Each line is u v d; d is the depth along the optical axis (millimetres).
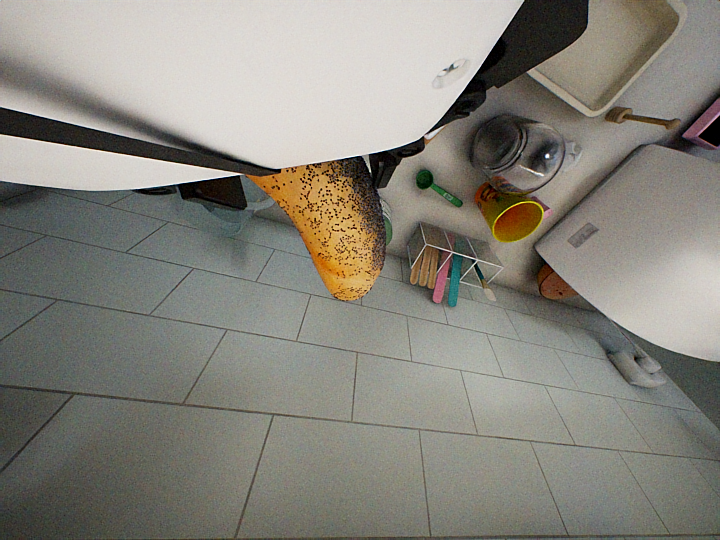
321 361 325
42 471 185
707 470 420
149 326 284
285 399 277
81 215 364
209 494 205
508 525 262
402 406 318
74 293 283
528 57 53
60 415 209
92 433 208
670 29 282
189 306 318
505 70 56
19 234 311
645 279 366
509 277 633
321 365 321
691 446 450
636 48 305
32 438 195
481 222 508
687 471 403
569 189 449
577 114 361
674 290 346
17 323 245
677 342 381
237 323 324
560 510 291
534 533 264
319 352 334
